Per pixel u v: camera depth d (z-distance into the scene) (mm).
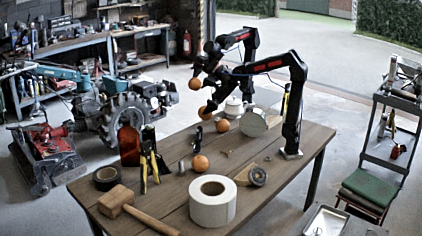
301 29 9493
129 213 990
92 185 1122
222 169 1233
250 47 1660
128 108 2676
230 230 925
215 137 1474
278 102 3902
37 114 3619
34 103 3436
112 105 2552
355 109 3689
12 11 3460
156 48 5773
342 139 2997
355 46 7453
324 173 2479
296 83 1161
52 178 2233
